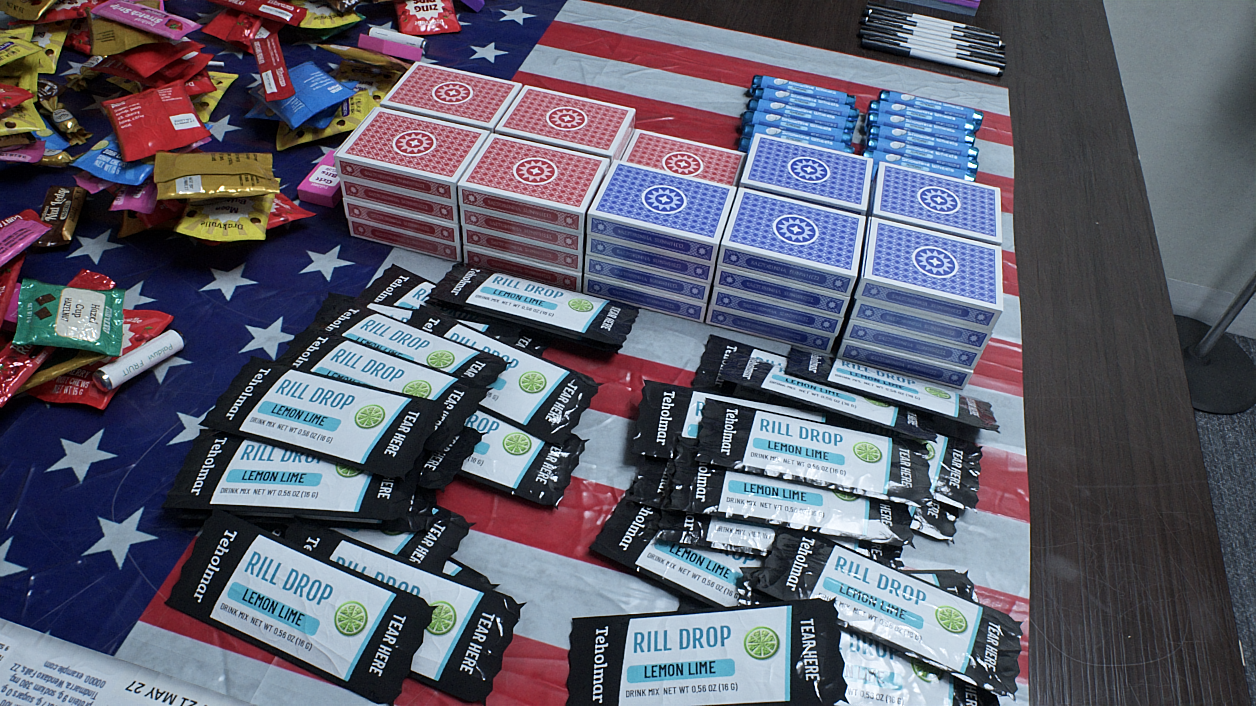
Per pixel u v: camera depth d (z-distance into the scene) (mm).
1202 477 595
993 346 664
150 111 657
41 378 547
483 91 703
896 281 588
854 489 528
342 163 639
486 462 547
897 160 781
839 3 1020
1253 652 1517
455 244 664
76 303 553
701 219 616
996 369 648
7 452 539
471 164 639
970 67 935
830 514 520
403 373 554
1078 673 495
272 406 534
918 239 619
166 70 731
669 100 854
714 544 513
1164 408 635
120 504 521
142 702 412
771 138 688
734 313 642
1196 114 1748
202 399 577
